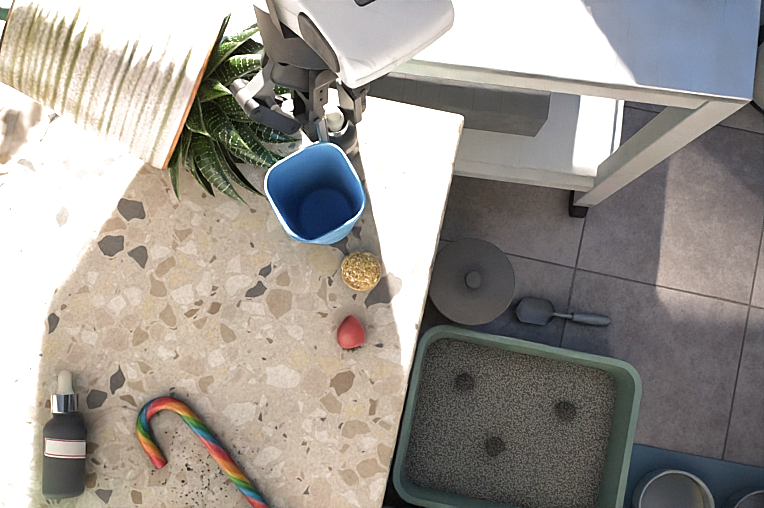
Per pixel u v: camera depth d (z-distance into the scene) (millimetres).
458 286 1258
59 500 627
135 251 645
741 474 1423
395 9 363
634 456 1432
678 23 813
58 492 596
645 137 1029
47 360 638
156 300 641
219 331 637
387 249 640
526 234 1482
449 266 1264
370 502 620
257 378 632
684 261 1468
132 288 642
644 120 1497
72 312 641
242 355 634
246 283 640
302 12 365
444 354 1420
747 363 1447
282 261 641
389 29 362
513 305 1469
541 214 1484
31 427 633
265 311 637
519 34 816
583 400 1405
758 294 1459
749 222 1472
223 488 624
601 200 1350
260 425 628
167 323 638
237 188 648
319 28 360
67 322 641
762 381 1443
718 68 807
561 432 1401
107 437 631
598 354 1456
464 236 1484
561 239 1479
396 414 626
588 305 1465
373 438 625
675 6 815
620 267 1470
